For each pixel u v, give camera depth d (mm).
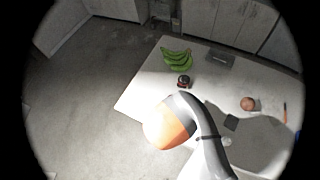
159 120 296
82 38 2480
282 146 537
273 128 582
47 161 1437
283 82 687
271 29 1353
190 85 736
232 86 709
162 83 760
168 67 808
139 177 1311
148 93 738
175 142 293
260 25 1394
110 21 2635
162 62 831
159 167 1341
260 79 711
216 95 694
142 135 1512
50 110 1785
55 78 2067
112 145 1488
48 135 1605
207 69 775
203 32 1906
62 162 1429
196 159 230
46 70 2194
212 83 729
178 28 2136
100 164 1398
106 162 1405
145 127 311
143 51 2119
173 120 290
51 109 1791
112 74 1964
